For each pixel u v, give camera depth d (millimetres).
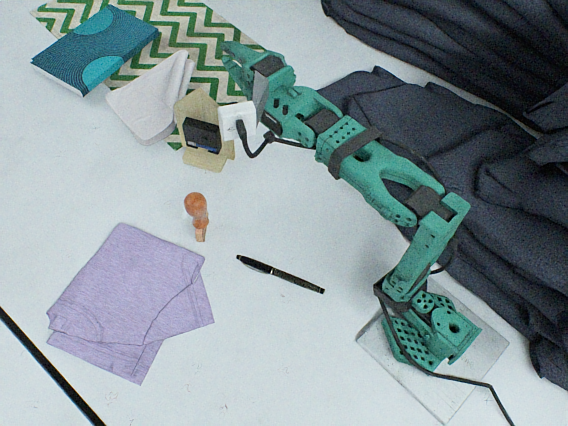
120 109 848
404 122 749
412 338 615
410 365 614
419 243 464
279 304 669
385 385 614
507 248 588
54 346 633
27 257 703
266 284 684
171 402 600
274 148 815
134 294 665
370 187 466
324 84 897
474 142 690
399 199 713
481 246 646
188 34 960
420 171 476
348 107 773
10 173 781
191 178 780
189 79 877
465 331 566
